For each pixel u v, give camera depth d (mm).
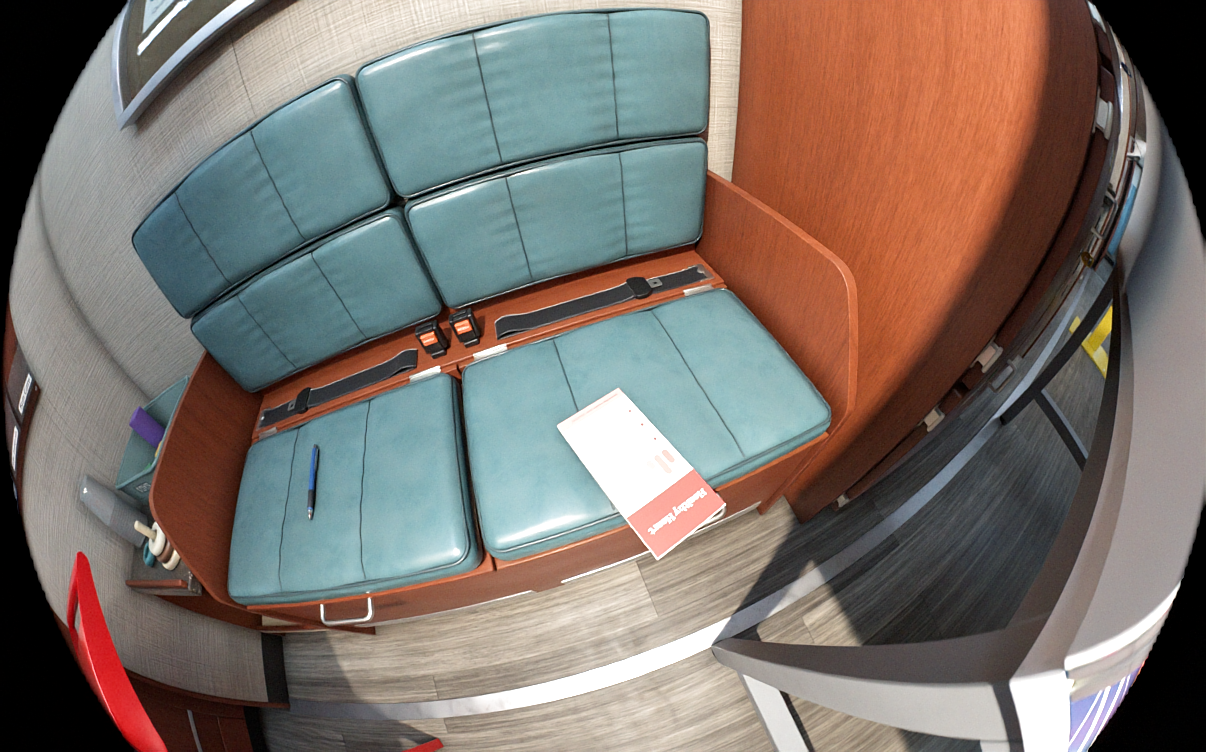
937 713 75
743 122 528
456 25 312
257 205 324
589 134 457
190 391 358
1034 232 166
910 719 93
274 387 573
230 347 432
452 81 338
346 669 564
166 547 237
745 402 464
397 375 569
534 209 520
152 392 406
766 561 722
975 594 524
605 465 418
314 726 430
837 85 319
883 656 153
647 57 388
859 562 676
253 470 437
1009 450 748
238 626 454
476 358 578
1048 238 152
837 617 605
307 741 389
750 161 561
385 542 367
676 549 769
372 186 395
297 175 330
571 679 592
